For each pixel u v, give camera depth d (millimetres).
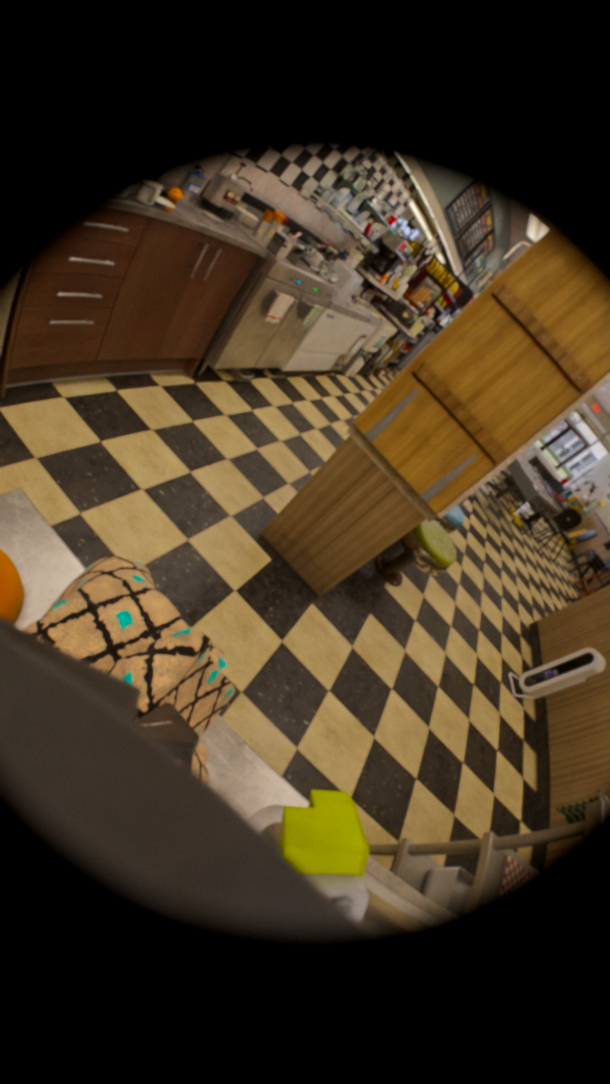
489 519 4766
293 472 2357
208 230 1336
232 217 1795
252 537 1771
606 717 2072
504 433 1176
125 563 246
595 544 7811
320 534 1663
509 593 3704
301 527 1694
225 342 2088
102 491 1382
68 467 1339
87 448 1446
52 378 1501
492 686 2412
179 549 1464
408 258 3675
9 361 1188
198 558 1498
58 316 1208
